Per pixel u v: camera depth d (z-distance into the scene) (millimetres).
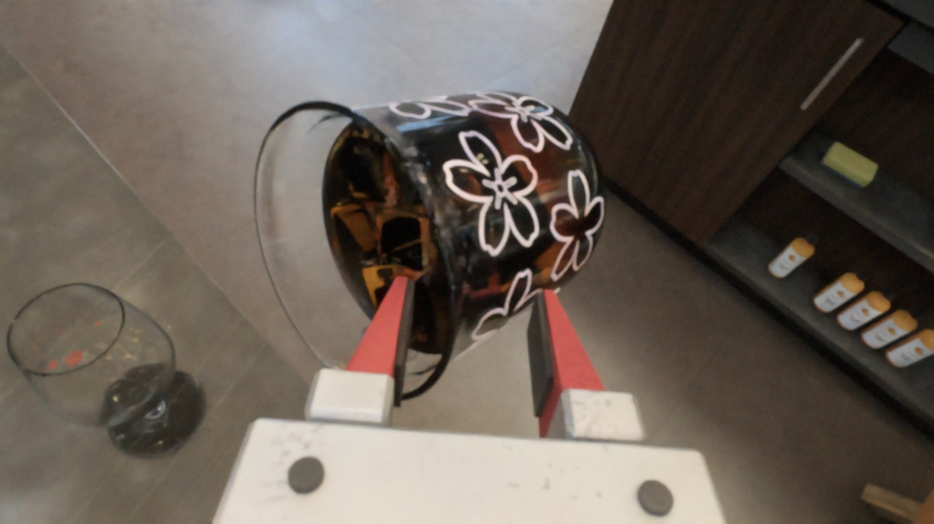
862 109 1310
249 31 2013
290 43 2012
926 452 1508
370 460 94
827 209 1503
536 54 2203
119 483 369
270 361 430
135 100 1752
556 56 2216
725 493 1361
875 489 1397
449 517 88
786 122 1268
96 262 452
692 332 1602
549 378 131
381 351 127
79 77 1768
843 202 1274
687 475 99
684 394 1490
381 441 97
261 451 93
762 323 1658
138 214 482
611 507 93
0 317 416
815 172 1302
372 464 94
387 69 2017
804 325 1538
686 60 1352
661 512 91
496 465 96
